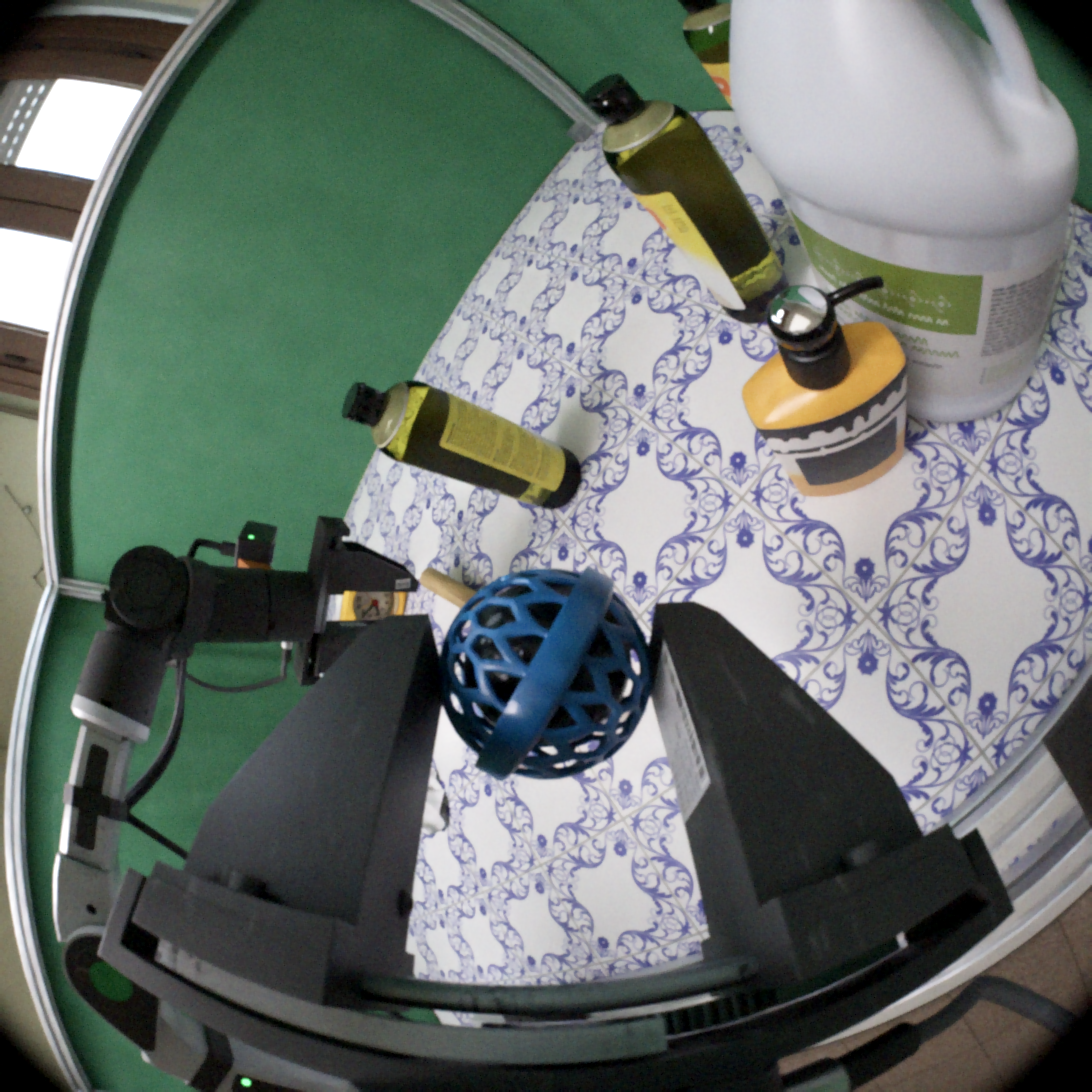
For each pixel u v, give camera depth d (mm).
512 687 89
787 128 79
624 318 384
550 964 295
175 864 366
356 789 59
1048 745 83
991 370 114
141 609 192
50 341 293
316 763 63
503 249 587
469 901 390
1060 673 104
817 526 238
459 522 517
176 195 312
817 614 229
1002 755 121
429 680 96
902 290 107
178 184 303
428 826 435
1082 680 86
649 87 346
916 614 183
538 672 79
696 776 68
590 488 380
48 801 266
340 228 479
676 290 344
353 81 322
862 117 54
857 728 195
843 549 223
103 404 426
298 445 678
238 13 148
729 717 69
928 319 111
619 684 96
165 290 393
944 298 95
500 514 463
